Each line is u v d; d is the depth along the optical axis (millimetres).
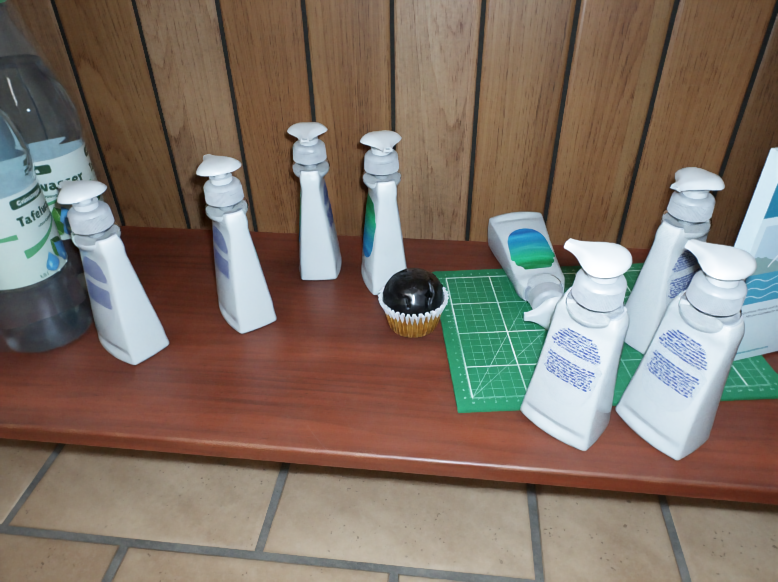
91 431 513
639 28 625
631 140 695
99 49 706
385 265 646
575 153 711
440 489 657
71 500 655
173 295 674
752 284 506
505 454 484
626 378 547
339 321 629
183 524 628
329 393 544
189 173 789
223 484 668
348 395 541
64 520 635
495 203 762
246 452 501
